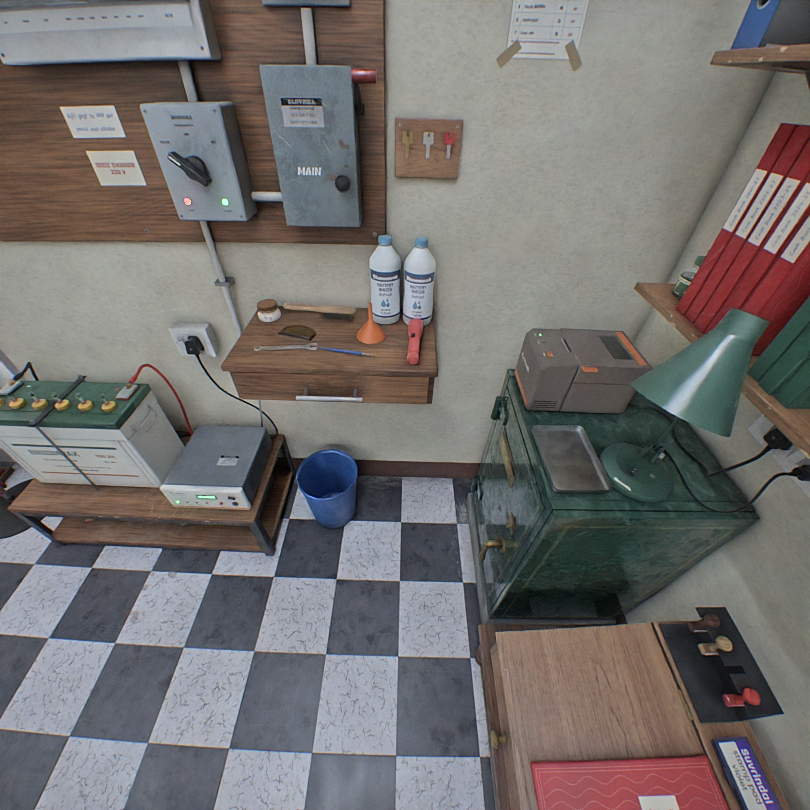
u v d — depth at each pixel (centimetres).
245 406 141.8
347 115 70.3
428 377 88.8
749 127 76.6
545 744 69.5
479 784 95.7
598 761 64.1
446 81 73.7
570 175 85.1
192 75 71.9
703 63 70.0
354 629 124.1
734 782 59.1
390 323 103.0
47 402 111.2
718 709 67.7
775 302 53.5
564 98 75.0
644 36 67.7
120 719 103.4
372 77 63.4
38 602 126.4
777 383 51.3
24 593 128.4
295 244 97.9
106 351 124.1
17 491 158.7
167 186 86.5
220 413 144.8
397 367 88.2
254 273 103.8
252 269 102.9
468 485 170.1
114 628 121.5
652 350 108.6
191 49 64.9
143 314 113.6
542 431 89.1
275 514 149.0
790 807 62.4
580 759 66.7
